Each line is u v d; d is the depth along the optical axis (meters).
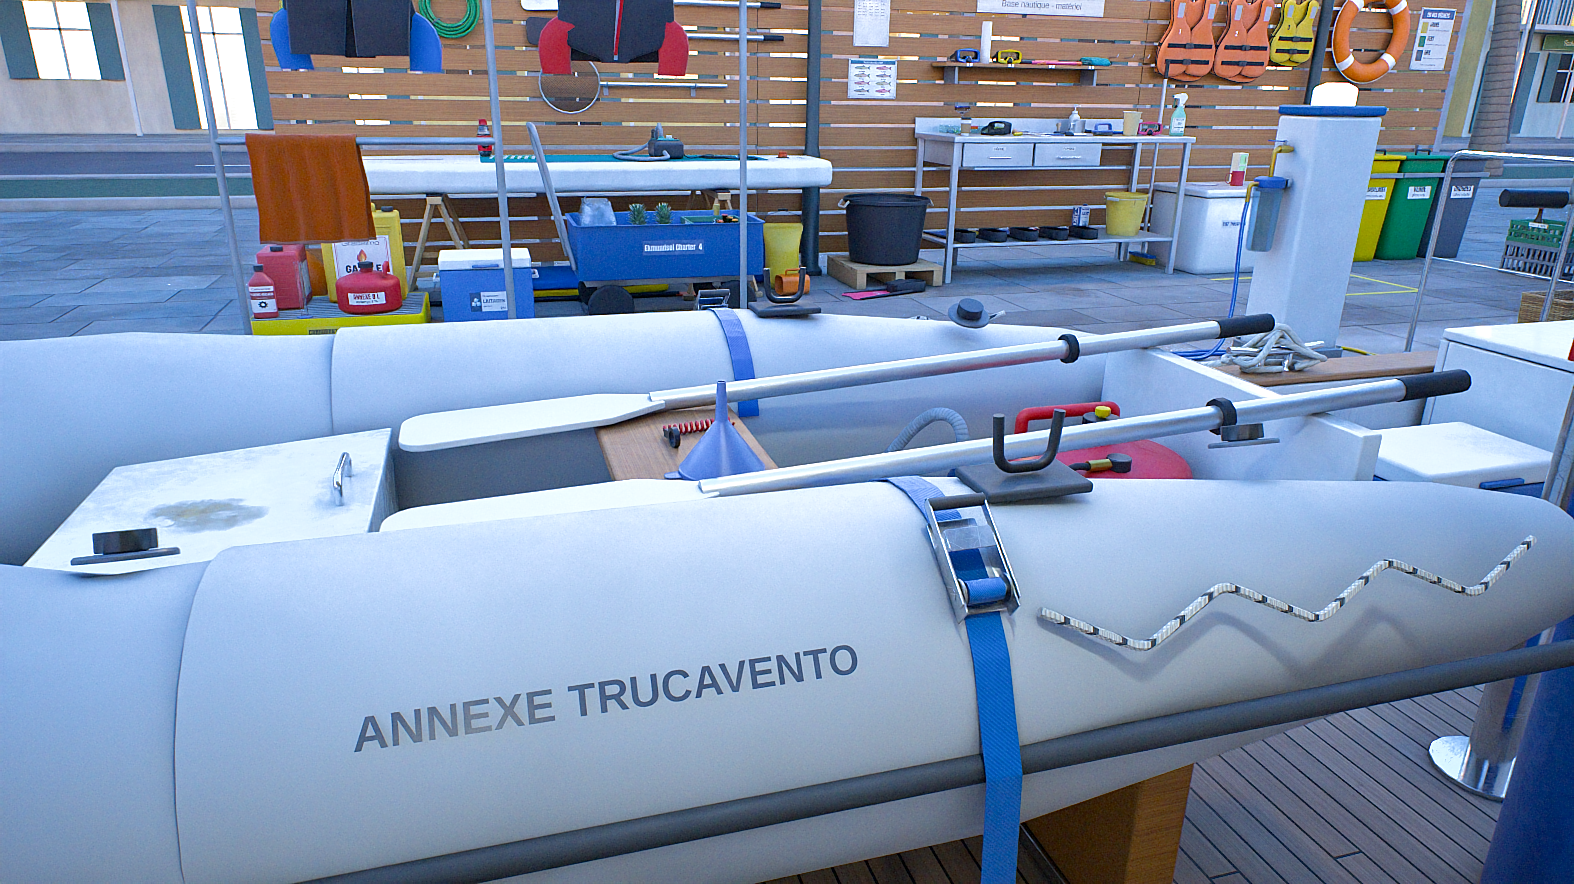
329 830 0.733
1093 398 1.946
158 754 0.716
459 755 0.759
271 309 4.422
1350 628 1.047
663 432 1.466
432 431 1.441
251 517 1.183
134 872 0.700
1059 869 1.493
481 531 0.902
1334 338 4.535
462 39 5.508
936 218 6.680
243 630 0.765
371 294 4.502
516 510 1.164
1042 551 0.951
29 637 0.751
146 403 1.415
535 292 5.545
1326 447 1.405
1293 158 4.274
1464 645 1.133
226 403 1.462
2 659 0.734
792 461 1.730
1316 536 1.072
